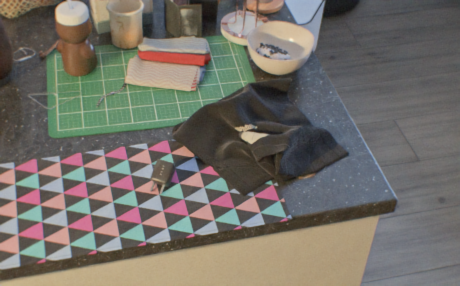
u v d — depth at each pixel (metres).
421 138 2.821
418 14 3.466
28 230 1.246
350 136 1.446
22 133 1.426
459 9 3.508
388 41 3.295
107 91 1.524
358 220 1.371
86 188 1.321
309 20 2.860
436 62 3.187
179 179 1.345
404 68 3.149
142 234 1.246
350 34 3.327
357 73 3.113
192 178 1.347
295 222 1.296
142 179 1.342
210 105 1.426
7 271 1.199
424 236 2.460
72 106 1.486
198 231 1.255
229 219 1.277
